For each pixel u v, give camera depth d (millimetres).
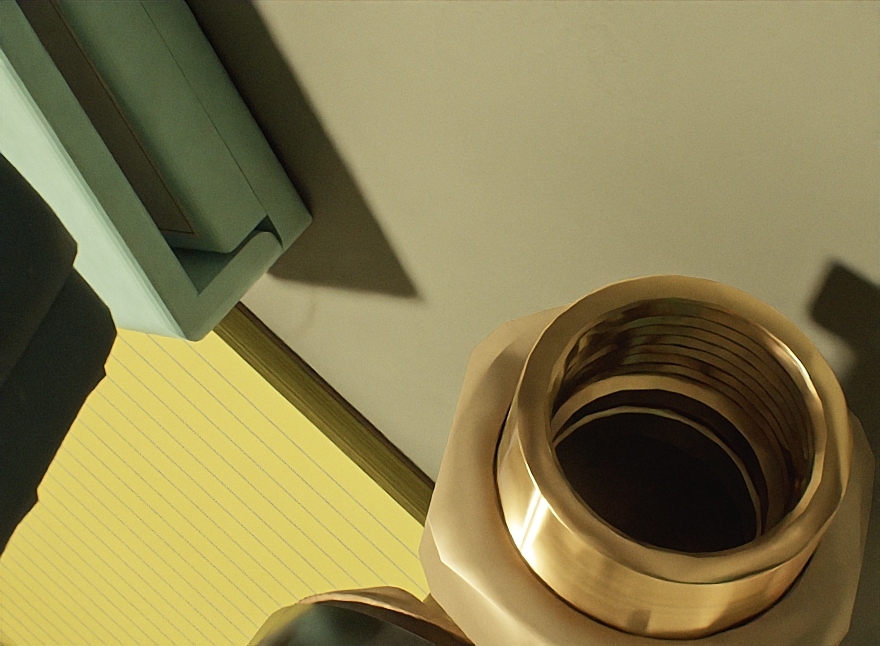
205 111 358
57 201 351
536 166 328
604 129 312
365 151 354
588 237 333
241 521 466
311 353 413
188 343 422
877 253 294
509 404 283
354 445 415
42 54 336
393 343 391
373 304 386
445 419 399
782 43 278
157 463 473
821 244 300
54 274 81
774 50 279
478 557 272
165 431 458
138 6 347
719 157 301
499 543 274
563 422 286
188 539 492
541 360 269
